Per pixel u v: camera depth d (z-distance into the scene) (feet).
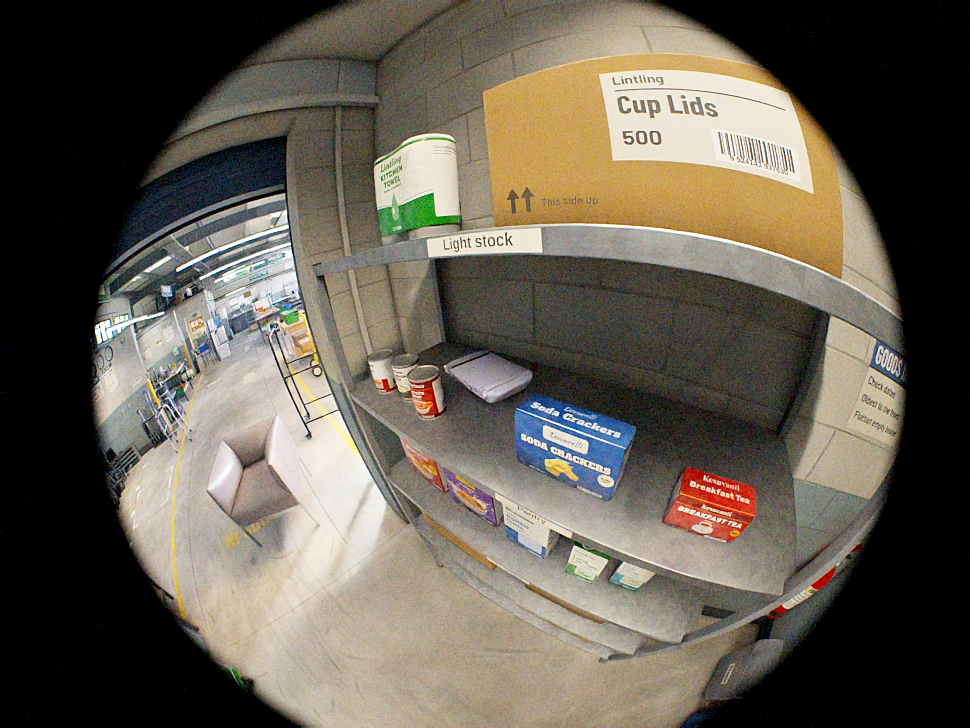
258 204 14.044
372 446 2.917
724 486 0.940
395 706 1.679
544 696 2.039
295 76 1.200
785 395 1.337
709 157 0.403
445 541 3.565
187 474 5.692
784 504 0.872
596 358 2.442
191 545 3.138
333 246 3.091
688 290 1.660
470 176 2.336
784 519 0.791
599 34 0.769
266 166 2.174
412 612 3.674
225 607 2.148
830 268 0.272
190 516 4.062
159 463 5.541
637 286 1.917
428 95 1.998
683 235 0.454
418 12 0.899
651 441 1.644
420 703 1.850
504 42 1.194
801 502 1.297
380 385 2.419
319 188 2.574
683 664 1.848
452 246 0.882
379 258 1.199
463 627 3.450
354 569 4.401
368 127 2.637
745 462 1.272
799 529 1.302
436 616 3.640
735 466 1.274
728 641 1.793
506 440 1.821
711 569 0.777
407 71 1.877
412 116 2.283
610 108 0.490
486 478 1.538
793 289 0.318
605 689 1.938
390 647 2.897
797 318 1.097
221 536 4.032
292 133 1.932
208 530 3.982
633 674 2.068
